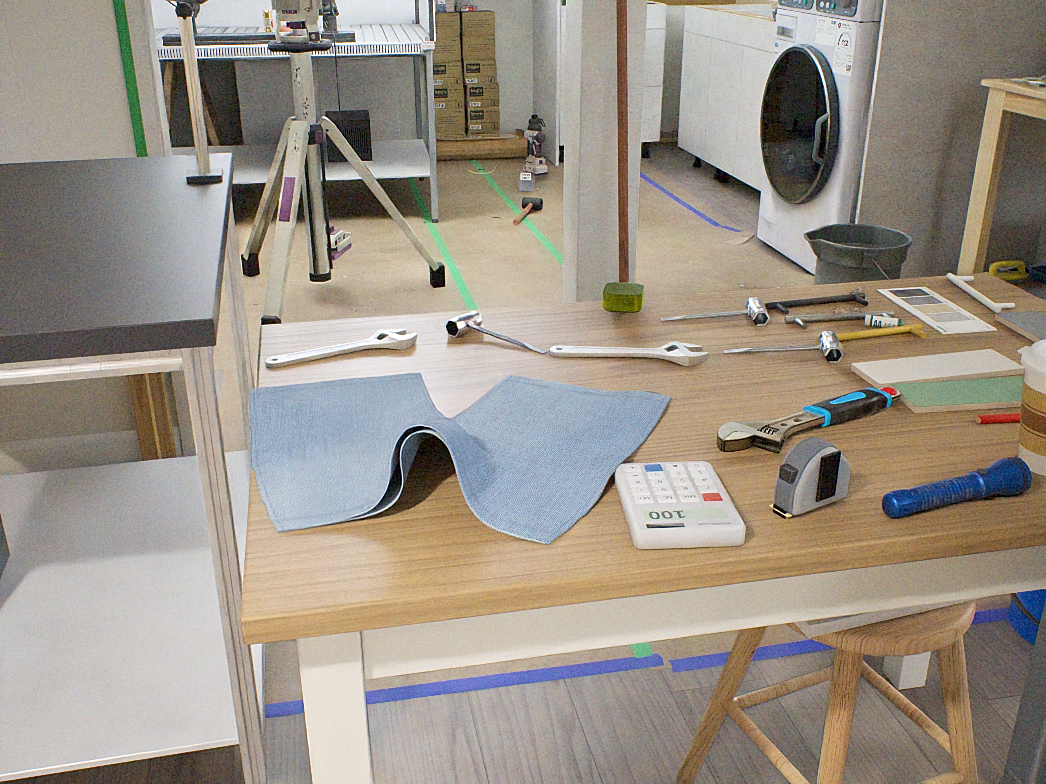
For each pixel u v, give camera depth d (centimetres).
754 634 149.8
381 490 99.4
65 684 155.1
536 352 135.5
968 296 155.1
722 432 110.3
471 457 101.1
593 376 128.1
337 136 364.3
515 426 114.0
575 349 134.7
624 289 146.6
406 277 411.1
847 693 132.9
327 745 95.0
